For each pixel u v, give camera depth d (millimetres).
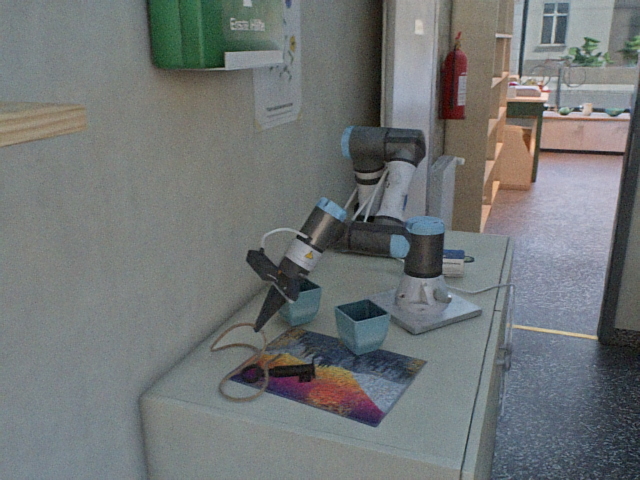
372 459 945
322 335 1303
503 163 6174
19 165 785
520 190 6199
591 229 4901
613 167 7259
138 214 1034
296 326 1350
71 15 844
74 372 923
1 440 803
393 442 955
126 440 1067
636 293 2925
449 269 1618
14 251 792
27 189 802
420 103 2641
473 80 4088
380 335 1208
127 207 1004
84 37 872
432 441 957
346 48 2009
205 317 1291
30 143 799
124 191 993
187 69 1051
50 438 889
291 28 1564
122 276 1010
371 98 2364
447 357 1210
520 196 5961
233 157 1337
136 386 1079
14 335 806
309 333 1313
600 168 7211
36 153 810
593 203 5677
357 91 2177
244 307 1450
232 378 1140
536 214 5340
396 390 1095
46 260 846
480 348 1244
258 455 1027
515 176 6172
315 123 1804
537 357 2935
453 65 3760
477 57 4035
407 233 1180
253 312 1422
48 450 887
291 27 1563
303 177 1755
